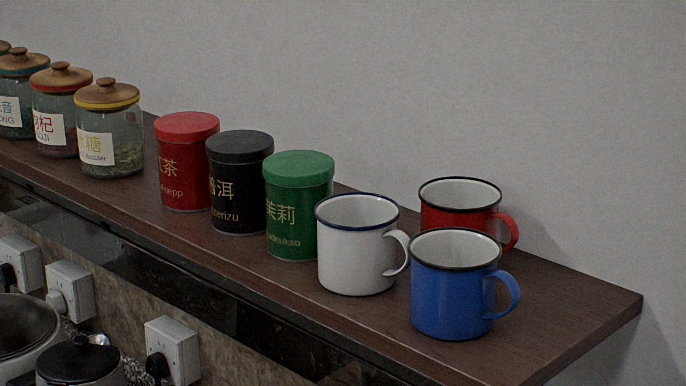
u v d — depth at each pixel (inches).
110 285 70.40
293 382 58.98
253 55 54.23
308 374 57.09
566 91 41.53
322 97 51.52
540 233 44.55
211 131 48.13
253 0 52.96
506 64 43.18
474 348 38.14
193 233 47.12
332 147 52.09
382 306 40.99
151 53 60.52
